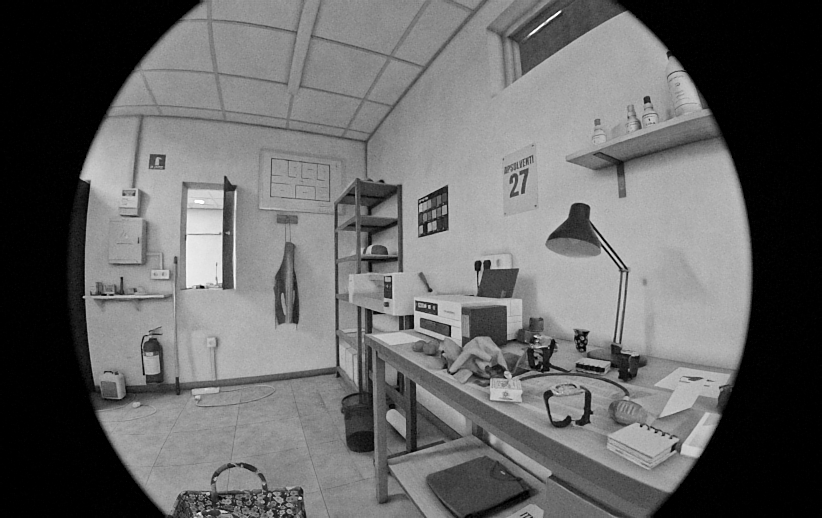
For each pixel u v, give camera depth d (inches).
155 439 65.72
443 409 77.36
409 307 59.33
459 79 69.13
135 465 52.43
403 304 58.75
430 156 82.32
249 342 112.04
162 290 98.88
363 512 48.37
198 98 90.41
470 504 38.88
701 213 28.51
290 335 118.87
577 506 16.71
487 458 50.46
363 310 132.48
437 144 78.90
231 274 111.28
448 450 55.48
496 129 58.47
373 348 47.90
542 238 49.23
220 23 59.80
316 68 81.86
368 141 131.34
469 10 61.48
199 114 100.55
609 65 36.70
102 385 82.07
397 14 63.16
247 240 112.14
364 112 108.28
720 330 26.66
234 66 77.14
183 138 101.43
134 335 94.22
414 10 61.99
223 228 98.65
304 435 74.90
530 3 51.57
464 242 68.72
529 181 51.35
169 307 99.85
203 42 65.13
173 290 99.07
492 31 60.20
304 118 110.67
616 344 32.94
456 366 29.79
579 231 27.14
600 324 40.12
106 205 89.77
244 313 111.43
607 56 36.73
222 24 60.30
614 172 37.78
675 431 16.39
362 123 116.62
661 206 32.59
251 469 34.63
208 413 84.11
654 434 15.14
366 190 104.11
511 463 50.28
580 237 26.89
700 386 18.10
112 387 83.37
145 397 90.70
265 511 35.30
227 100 93.97
